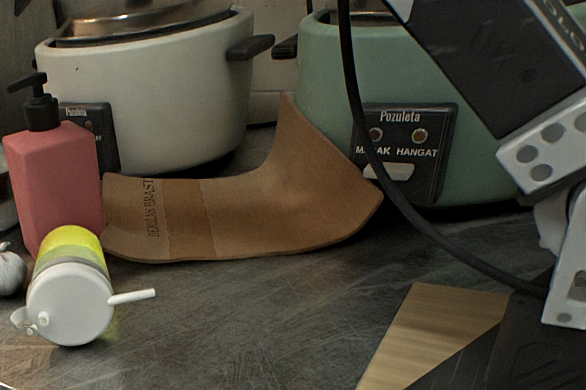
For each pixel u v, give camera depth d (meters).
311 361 0.442
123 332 0.515
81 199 0.607
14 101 0.991
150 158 0.743
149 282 0.580
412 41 0.492
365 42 0.518
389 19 0.521
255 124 0.915
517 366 0.335
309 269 0.550
